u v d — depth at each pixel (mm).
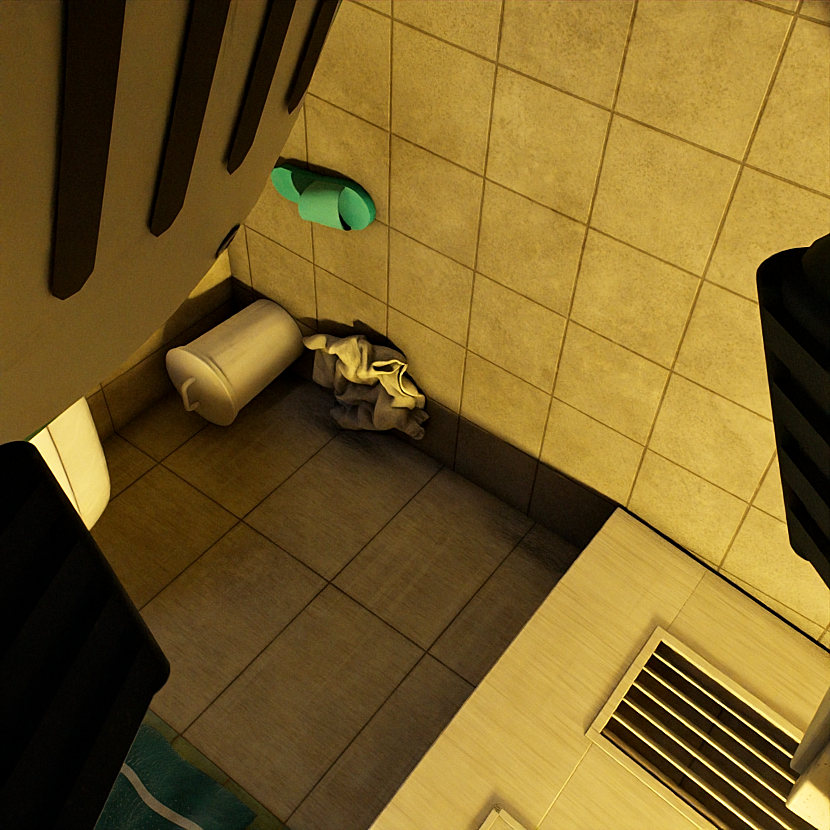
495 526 2126
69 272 120
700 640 1771
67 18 85
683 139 1368
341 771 1759
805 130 1259
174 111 111
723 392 1592
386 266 1932
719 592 1837
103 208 116
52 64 88
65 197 106
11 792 58
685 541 1870
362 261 1971
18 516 62
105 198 114
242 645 1910
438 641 1935
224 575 2012
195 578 2005
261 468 2201
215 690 1848
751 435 1611
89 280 128
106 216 118
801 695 1741
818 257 55
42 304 123
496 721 1620
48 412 158
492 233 1698
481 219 1694
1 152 92
